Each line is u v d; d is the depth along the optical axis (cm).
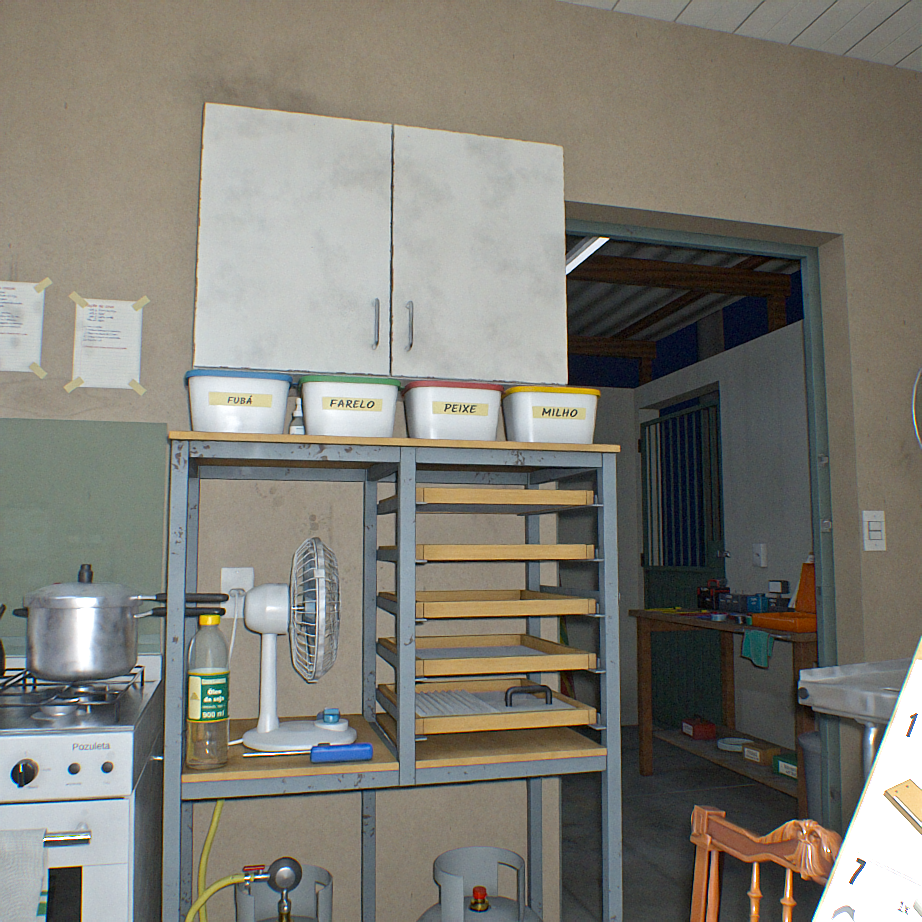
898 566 247.2
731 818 356.9
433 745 168.3
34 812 128.8
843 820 246.6
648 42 243.0
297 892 178.8
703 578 490.8
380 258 184.2
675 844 326.0
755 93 251.0
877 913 43.1
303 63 215.5
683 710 508.1
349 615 204.6
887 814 45.8
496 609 165.9
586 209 237.0
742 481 451.2
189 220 204.1
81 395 193.8
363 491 207.0
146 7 206.4
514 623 215.1
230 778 147.1
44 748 130.6
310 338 178.5
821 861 87.2
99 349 195.6
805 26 247.1
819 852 87.7
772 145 250.6
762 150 249.5
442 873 175.4
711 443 484.2
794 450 408.8
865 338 252.3
